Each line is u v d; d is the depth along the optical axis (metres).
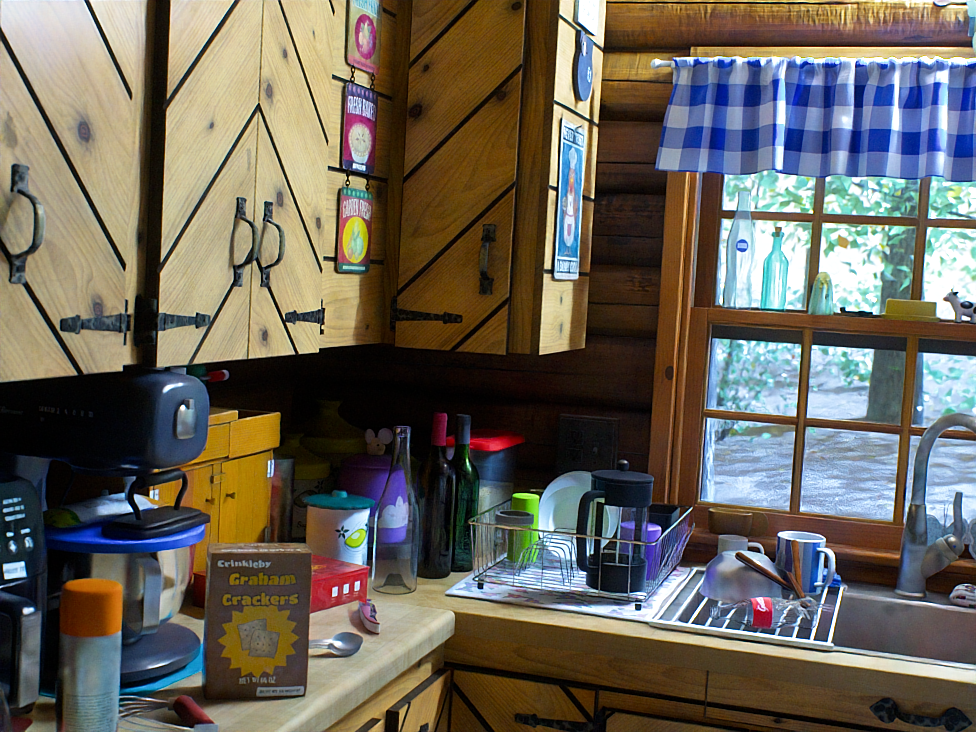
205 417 1.835
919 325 2.630
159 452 1.743
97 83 1.585
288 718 1.671
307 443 2.736
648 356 2.770
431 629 2.142
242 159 1.937
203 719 1.579
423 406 2.932
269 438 2.422
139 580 1.752
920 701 2.045
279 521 2.489
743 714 2.130
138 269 1.740
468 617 2.240
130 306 1.729
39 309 1.517
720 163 2.666
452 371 2.904
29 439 1.793
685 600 2.403
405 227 2.507
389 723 2.030
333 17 2.195
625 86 2.753
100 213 1.610
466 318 2.479
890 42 2.619
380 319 2.550
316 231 2.195
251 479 2.388
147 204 1.749
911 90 2.512
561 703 2.199
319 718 1.733
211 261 1.874
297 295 2.145
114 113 1.623
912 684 2.024
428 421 2.927
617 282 2.781
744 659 2.100
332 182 2.294
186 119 1.782
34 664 1.507
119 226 1.651
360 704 1.933
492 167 2.449
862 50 2.615
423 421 2.930
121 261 1.665
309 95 2.131
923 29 2.583
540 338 2.458
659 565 2.362
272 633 1.738
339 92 2.294
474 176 2.460
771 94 2.569
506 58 2.430
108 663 1.379
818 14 2.633
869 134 2.524
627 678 2.186
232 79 1.892
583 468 2.800
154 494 2.074
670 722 2.144
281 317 2.101
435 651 2.239
